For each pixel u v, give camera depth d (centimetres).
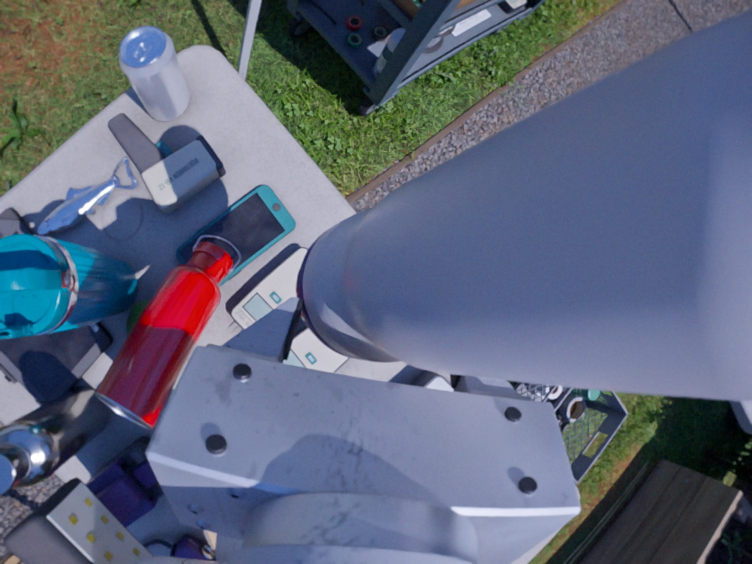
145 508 42.3
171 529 49.4
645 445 172.1
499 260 7.8
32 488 102.2
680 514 144.3
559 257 6.5
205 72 52.4
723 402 194.0
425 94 140.2
